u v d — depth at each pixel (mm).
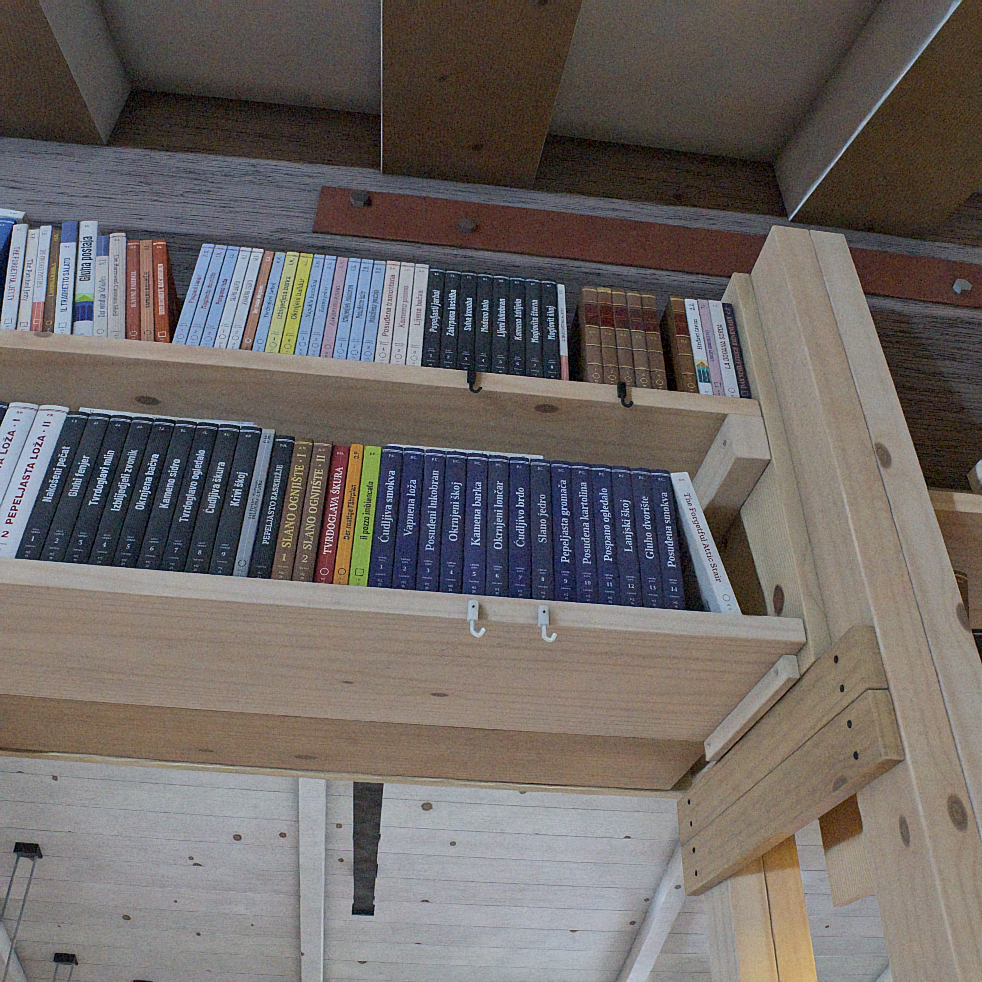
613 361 1132
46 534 900
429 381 1061
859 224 1439
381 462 1002
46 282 1101
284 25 1298
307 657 971
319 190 1351
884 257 1416
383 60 1150
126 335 1068
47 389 1076
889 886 770
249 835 2717
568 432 1125
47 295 1088
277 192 1337
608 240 1354
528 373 1103
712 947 1160
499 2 1045
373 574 919
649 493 1020
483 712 1087
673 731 1129
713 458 1126
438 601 898
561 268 1322
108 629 928
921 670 815
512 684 1018
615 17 1248
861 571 873
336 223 1303
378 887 2898
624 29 1269
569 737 1151
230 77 1411
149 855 2775
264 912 2980
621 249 1345
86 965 3190
